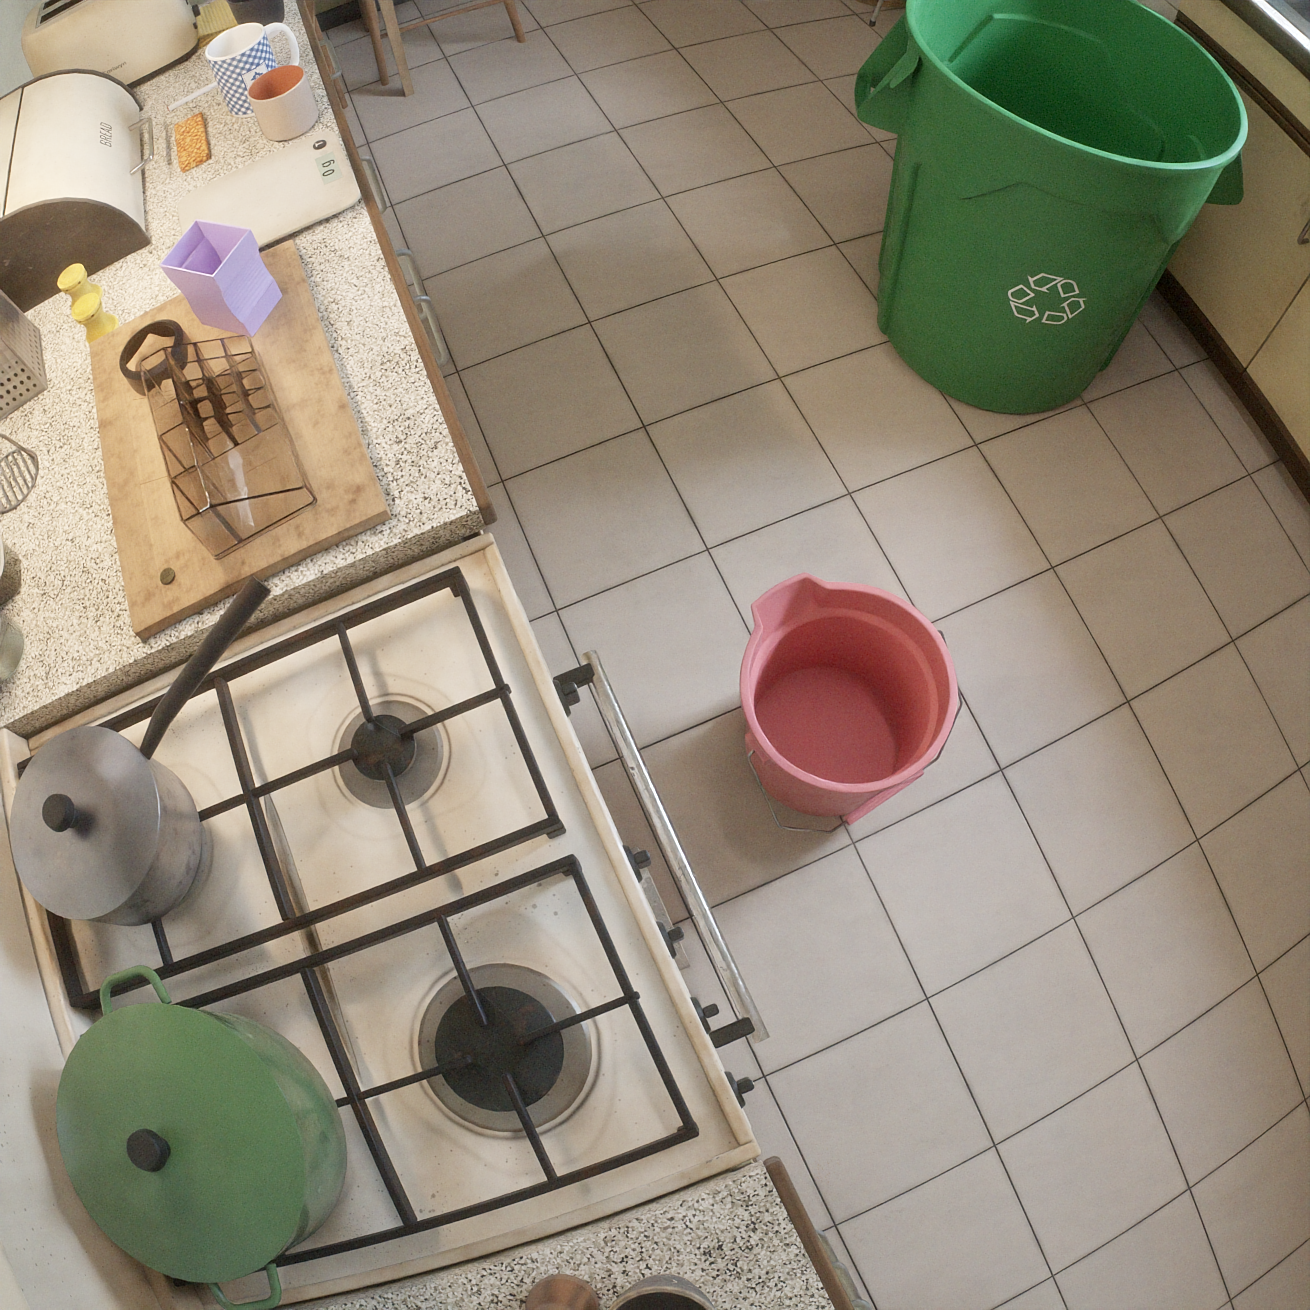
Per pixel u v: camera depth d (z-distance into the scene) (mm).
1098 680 1734
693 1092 727
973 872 1617
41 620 848
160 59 1156
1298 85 1281
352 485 863
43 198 894
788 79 2372
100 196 948
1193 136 1468
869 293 2072
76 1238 549
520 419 1969
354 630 879
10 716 811
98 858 662
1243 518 1853
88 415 937
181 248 862
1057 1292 1323
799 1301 622
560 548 1860
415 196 2234
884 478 1898
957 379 1890
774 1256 638
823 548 1845
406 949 774
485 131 2318
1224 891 1575
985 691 1734
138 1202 545
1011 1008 1527
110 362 938
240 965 768
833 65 2399
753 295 2073
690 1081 731
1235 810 1630
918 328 1857
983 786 1671
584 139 2288
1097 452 1914
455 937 778
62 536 882
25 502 900
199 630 838
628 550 1854
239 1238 545
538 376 2007
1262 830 1612
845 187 2201
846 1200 1419
